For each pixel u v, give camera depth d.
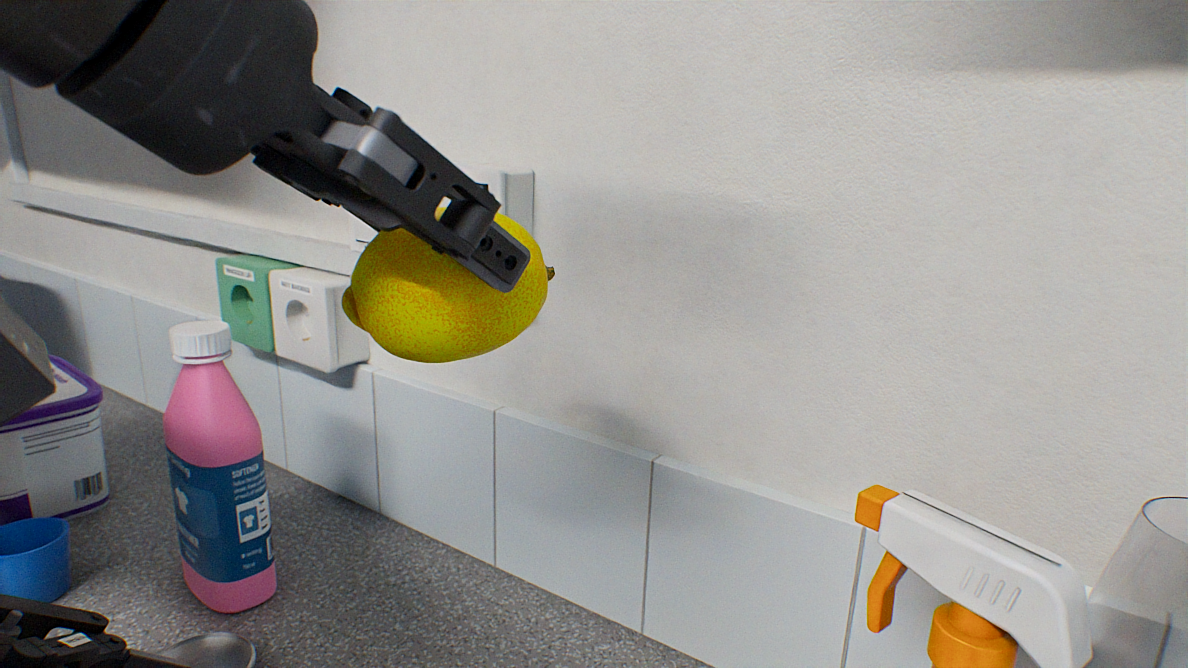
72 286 1.064
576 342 0.595
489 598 0.641
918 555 0.335
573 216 0.570
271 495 0.795
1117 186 0.379
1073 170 0.388
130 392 1.035
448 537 0.715
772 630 0.534
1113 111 0.374
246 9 0.244
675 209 0.520
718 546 0.544
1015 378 0.424
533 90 0.565
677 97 0.501
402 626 0.603
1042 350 0.413
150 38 0.228
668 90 0.504
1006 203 0.408
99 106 0.243
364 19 0.648
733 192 0.494
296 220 0.763
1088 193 0.386
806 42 0.448
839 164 0.452
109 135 0.939
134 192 0.936
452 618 0.615
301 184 0.289
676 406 0.555
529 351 0.624
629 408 0.580
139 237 0.954
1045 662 0.301
